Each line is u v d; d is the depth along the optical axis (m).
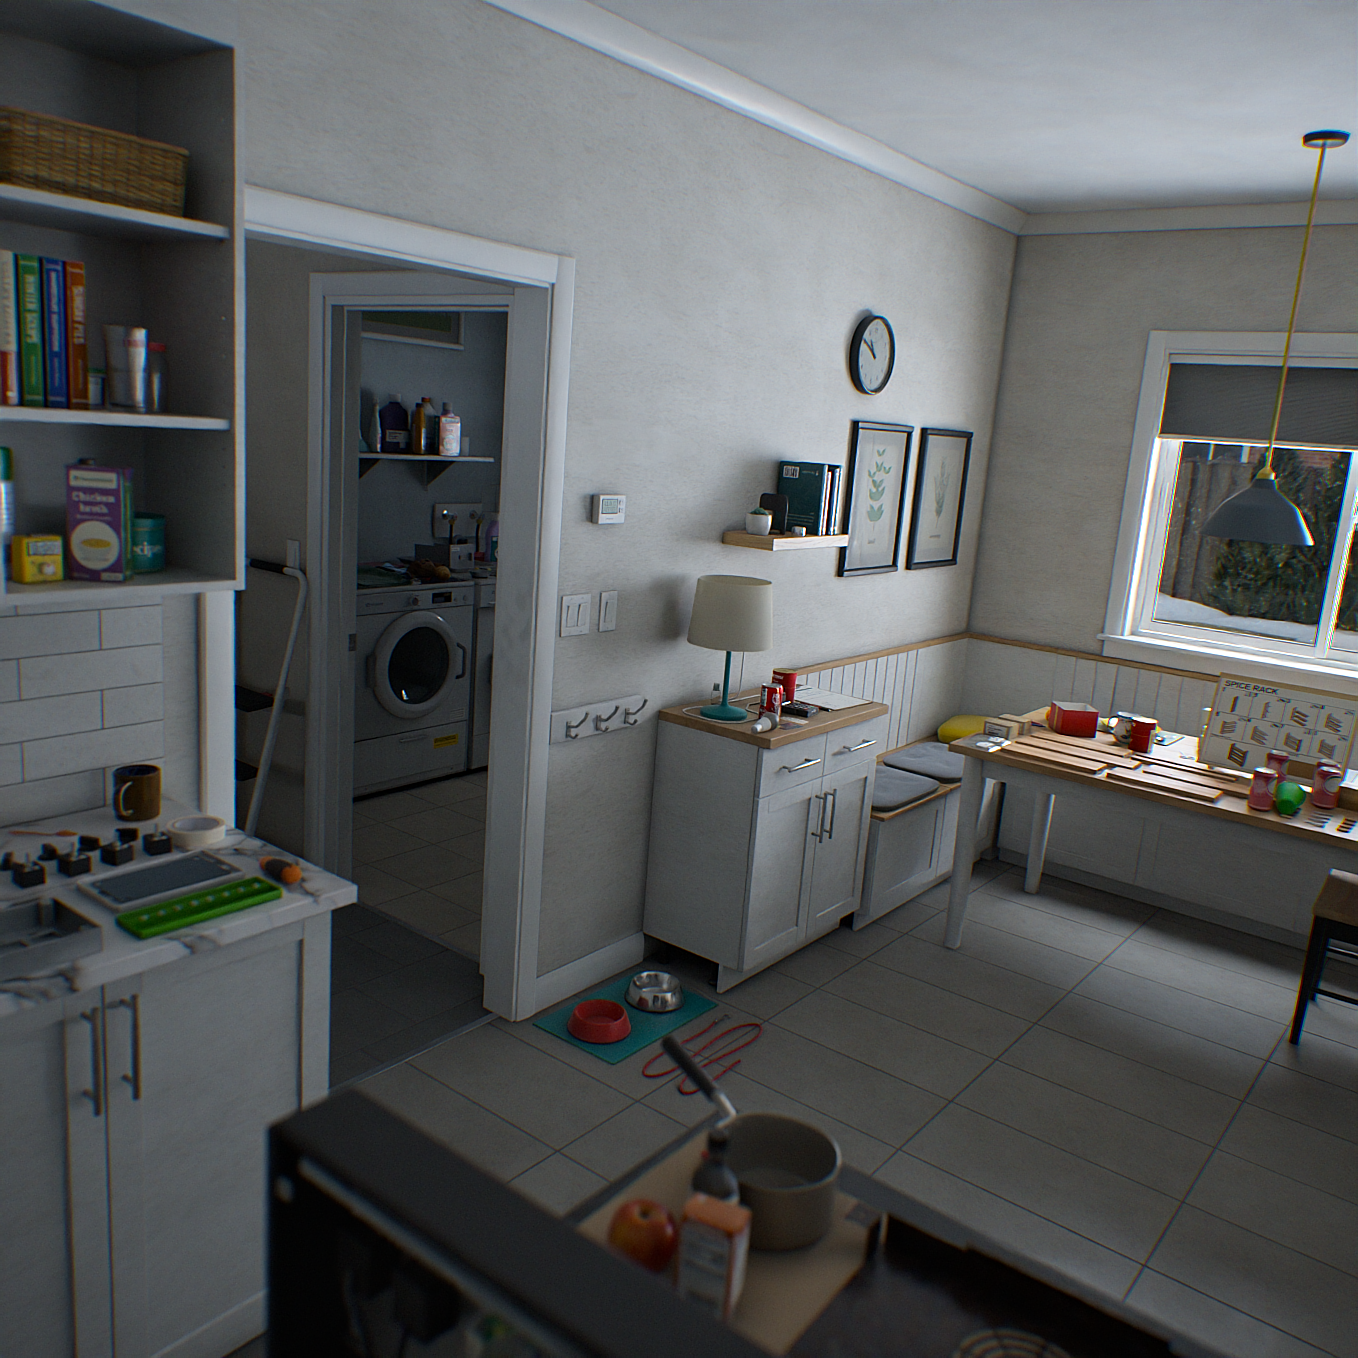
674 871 3.790
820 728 3.718
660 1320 0.752
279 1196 0.935
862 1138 3.024
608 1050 3.344
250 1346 2.218
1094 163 4.090
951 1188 2.849
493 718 3.569
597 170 3.094
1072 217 4.962
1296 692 3.900
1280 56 2.889
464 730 5.659
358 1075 3.129
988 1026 3.659
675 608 3.718
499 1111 3.021
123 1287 1.902
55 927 1.819
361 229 2.553
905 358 4.579
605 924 3.741
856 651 4.714
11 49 1.962
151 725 2.400
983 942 4.276
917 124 3.762
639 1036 3.432
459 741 5.647
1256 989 4.062
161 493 2.245
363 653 5.098
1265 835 3.518
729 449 3.785
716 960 3.727
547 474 3.142
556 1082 3.172
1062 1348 1.115
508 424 3.381
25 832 2.180
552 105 2.931
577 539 3.301
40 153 1.795
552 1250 0.808
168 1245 1.965
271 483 4.128
